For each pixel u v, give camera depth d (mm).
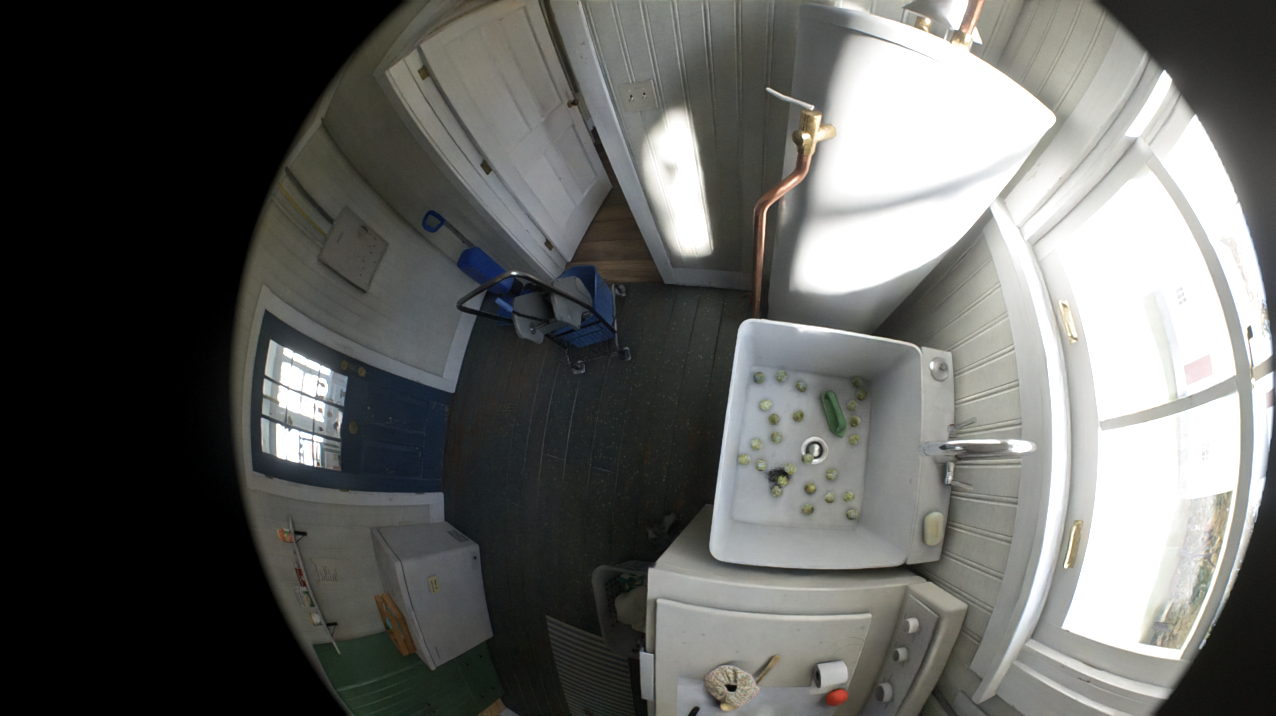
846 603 518
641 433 1507
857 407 969
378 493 668
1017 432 420
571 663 1110
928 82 164
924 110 207
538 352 1612
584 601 1265
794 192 528
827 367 928
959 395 647
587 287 1458
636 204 1038
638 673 1143
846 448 938
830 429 919
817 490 907
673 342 1624
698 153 797
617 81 468
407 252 814
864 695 437
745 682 419
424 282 1062
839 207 458
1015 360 445
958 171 275
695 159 825
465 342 1615
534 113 812
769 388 982
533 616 1193
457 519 1315
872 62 177
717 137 727
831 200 456
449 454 1429
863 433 949
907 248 481
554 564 1309
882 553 644
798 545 706
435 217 806
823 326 905
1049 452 289
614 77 450
